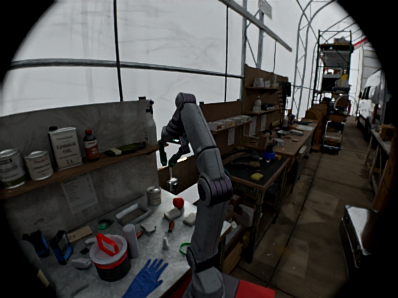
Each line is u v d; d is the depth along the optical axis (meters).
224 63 2.315
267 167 1.654
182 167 1.494
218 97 2.368
